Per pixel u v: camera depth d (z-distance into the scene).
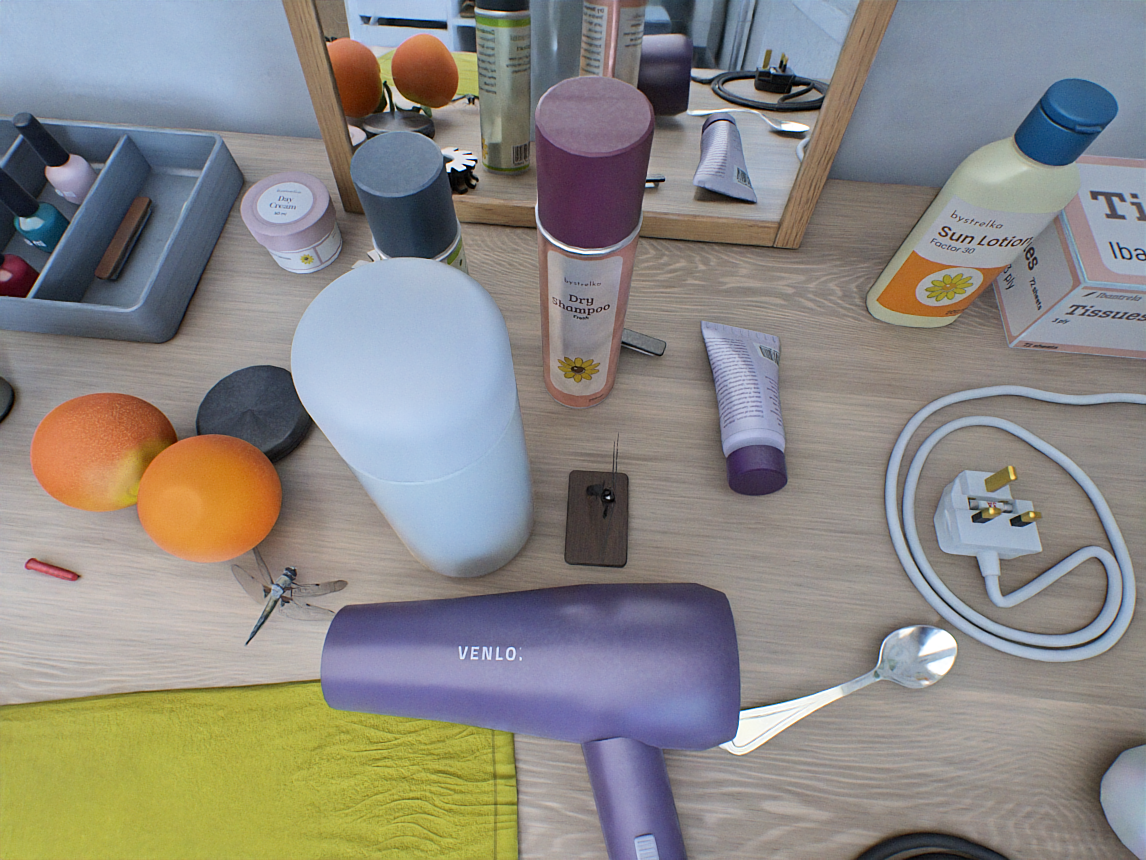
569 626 0.278
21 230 0.436
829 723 0.329
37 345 0.427
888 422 0.408
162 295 0.412
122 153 0.465
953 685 0.338
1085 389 0.420
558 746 0.323
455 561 0.320
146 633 0.345
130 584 0.357
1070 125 0.297
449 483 0.231
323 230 0.431
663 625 0.274
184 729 0.322
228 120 0.532
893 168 0.511
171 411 0.406
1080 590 0.361
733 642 0.270
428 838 0.302
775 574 0.363
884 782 0.317
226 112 0.525
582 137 0.233
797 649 0.345
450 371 0.196
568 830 0.307
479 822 0.304
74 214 0.475
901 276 0.405
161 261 0.410
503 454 0.246
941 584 0.356
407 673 0.284
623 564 0.360
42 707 0.327
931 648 0.343
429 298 0.206
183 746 0.319
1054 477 0.392
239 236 0.472
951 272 0.388
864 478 0.390
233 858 0.298
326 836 0.302
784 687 0.337
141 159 0.484
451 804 0.308
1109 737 0.328
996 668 0.342
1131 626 0.353
